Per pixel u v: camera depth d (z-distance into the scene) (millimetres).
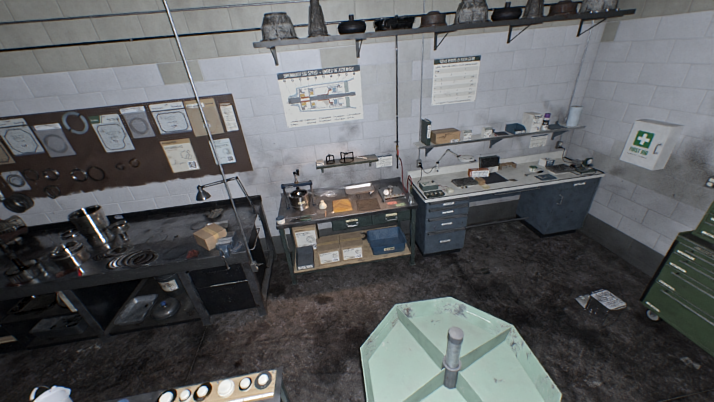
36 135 2856
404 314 1364
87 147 2978
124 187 3233
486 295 3065
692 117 2571
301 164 3448
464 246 3826
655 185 2937
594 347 2469
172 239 2930
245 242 2634
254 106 3059
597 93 3400
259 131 3191
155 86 2837
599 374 2273
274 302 3226
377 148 3497
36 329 2894
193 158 3176
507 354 1238
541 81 3402
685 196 2703
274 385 1520
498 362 1211
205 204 3495
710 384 2147
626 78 3064
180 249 2757
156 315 2950
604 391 2164
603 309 2533
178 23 2624
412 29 2515
